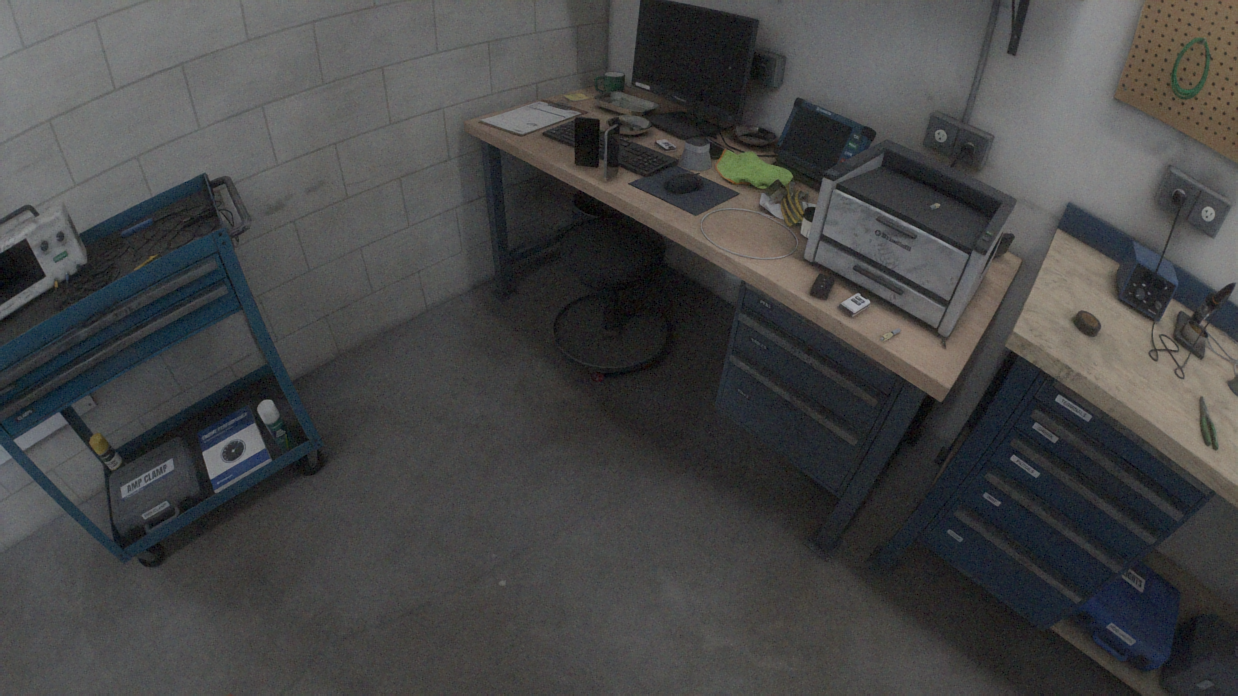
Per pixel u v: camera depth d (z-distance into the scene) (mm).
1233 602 994
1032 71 1071
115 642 1050
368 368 1971
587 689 1187
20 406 764
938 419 1772
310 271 1745
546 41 1930
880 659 1225
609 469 1695
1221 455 612
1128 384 748
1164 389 738
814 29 1484
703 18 1533
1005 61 1113
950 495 1144
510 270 2252
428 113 1766
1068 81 1009
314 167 1570
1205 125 759
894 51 1336
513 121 1807
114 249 1054
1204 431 647
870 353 1043
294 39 1300
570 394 1922
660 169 1520
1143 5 763
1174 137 852
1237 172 753
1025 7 997
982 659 1186
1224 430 654
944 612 1310
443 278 2199
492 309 2250
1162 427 668
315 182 1599
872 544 1495
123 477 1248
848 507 1329
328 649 1191
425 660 1209
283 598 1277
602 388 1948
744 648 1273
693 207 1375
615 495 1625
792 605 1362
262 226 1533
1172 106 806
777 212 1386
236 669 1095
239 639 1160
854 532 1529
